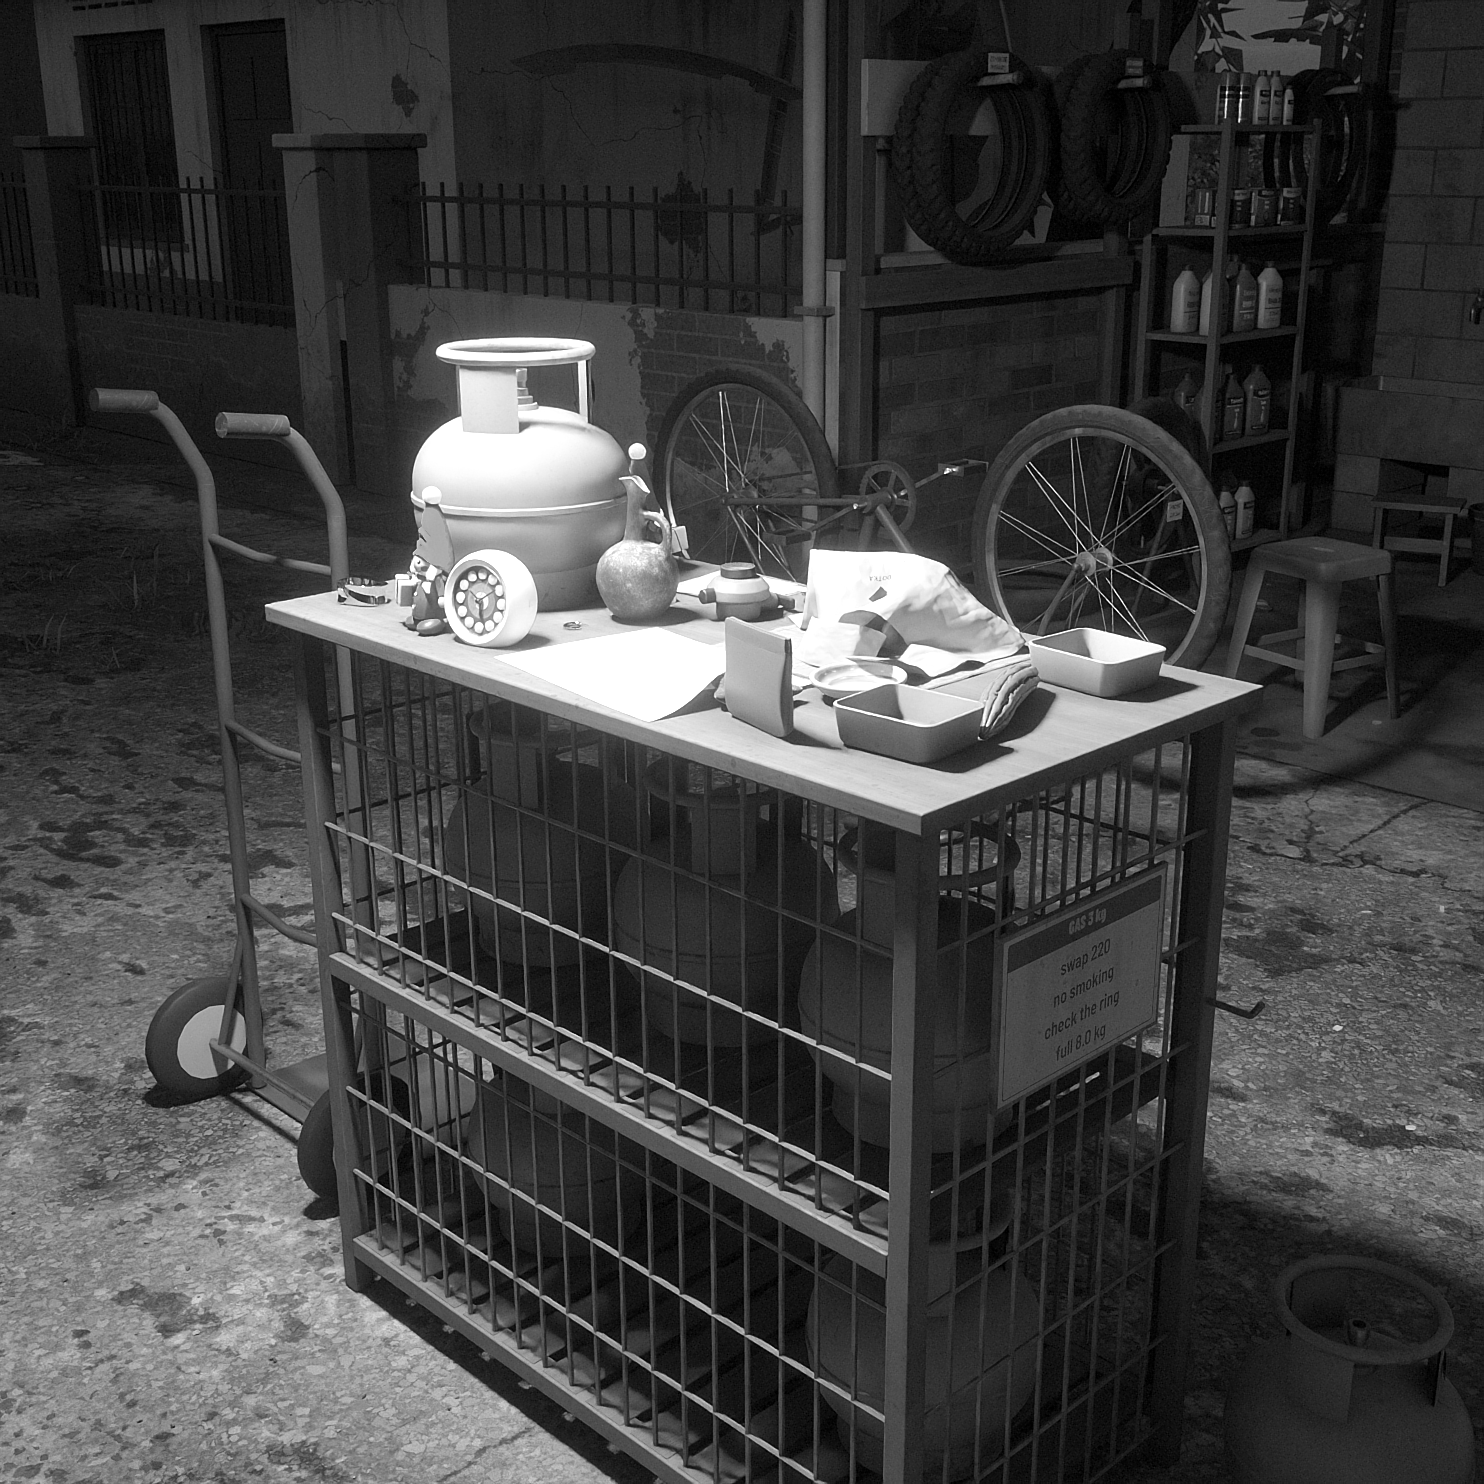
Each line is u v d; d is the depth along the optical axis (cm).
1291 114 616.9
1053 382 613.8
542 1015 219.0
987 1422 198.0
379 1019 245.4
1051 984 176.3
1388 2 714.0
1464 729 488.1
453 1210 254.8
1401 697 516.1
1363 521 729.0
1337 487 733.6
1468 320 729.5
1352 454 726.1
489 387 212.5
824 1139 191.7
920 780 161.4
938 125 508.6
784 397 440.8
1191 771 196.0
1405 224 738.9
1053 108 557.7
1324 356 733.5
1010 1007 172.2
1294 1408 196.2
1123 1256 200.8
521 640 206.9
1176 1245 208.4
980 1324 183.1
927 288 546.1
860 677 188.0
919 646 195.9
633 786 264.4
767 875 206.3
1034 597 527.0
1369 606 616.1
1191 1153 204.1
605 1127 238.5
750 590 212.9
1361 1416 193.6
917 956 160.5
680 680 191.2
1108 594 633.6
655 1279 201.3
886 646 201.6
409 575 211.6
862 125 514.8
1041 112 538.4
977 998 182.0
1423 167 728.6
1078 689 186.5
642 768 264.0
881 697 175.2
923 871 158.3
